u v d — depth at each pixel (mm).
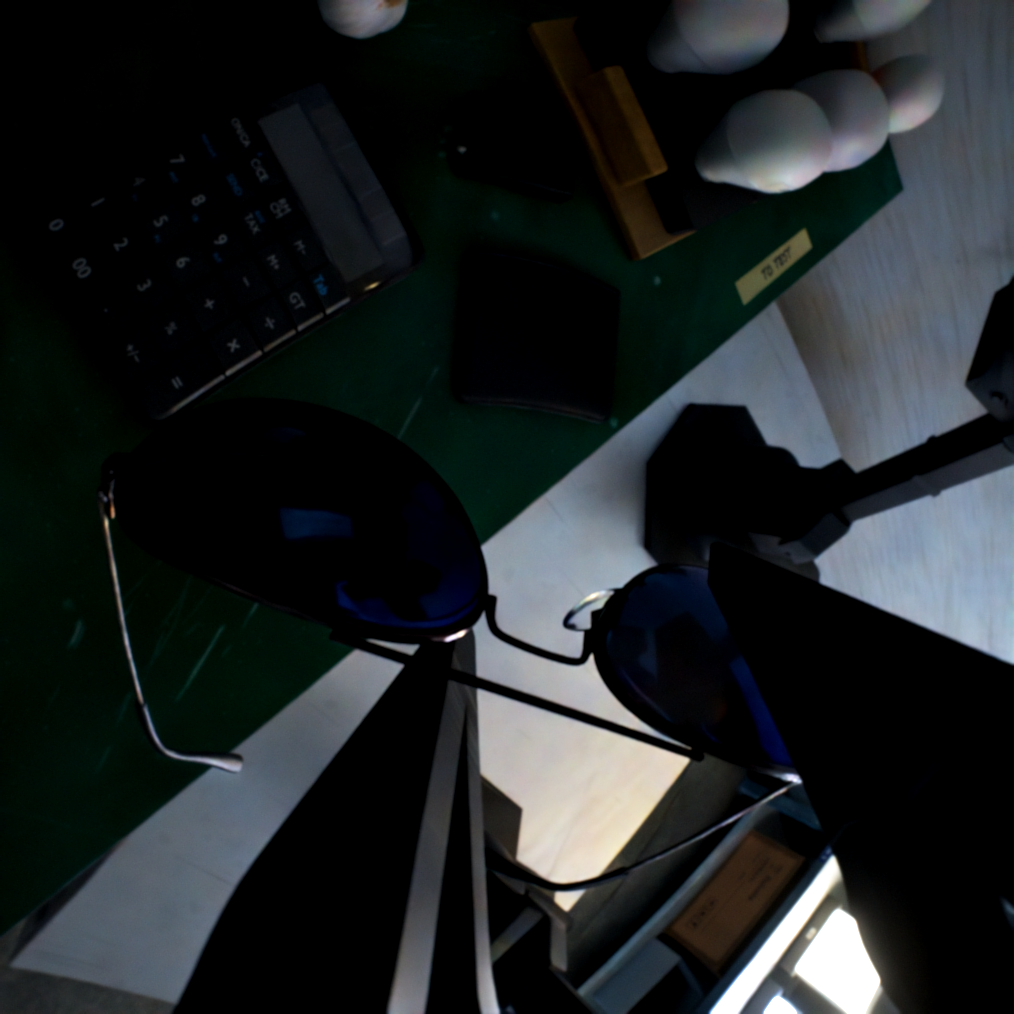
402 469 104
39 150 204
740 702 95
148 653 255
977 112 501
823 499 531
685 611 106
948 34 483
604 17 306
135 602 250
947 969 64
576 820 639
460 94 300
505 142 305
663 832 1669
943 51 492
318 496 90
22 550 220
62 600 232
